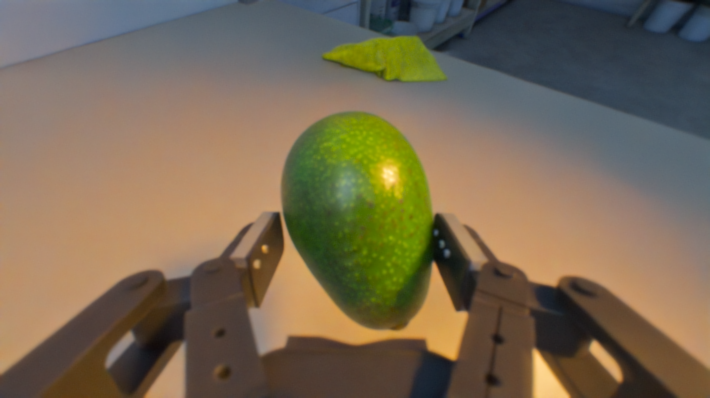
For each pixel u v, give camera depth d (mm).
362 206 92
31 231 261
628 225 286
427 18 1875
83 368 54
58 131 354
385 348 57
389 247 95
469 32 2413
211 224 272
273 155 338
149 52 502
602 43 2480
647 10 2848
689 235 281
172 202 288
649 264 258
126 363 73
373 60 470
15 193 289
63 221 269
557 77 2046
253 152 340
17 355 197
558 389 194
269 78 455
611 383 67
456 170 331
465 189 312
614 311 63
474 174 327
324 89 439
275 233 112
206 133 361
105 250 251
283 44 540
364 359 54
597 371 70
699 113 1791
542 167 338
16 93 406
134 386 67
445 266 104
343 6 1067
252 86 438
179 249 254
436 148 355
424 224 102
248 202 291
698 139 384
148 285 72
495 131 382
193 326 54
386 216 93
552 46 2404
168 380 191
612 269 254
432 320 221
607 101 1851
